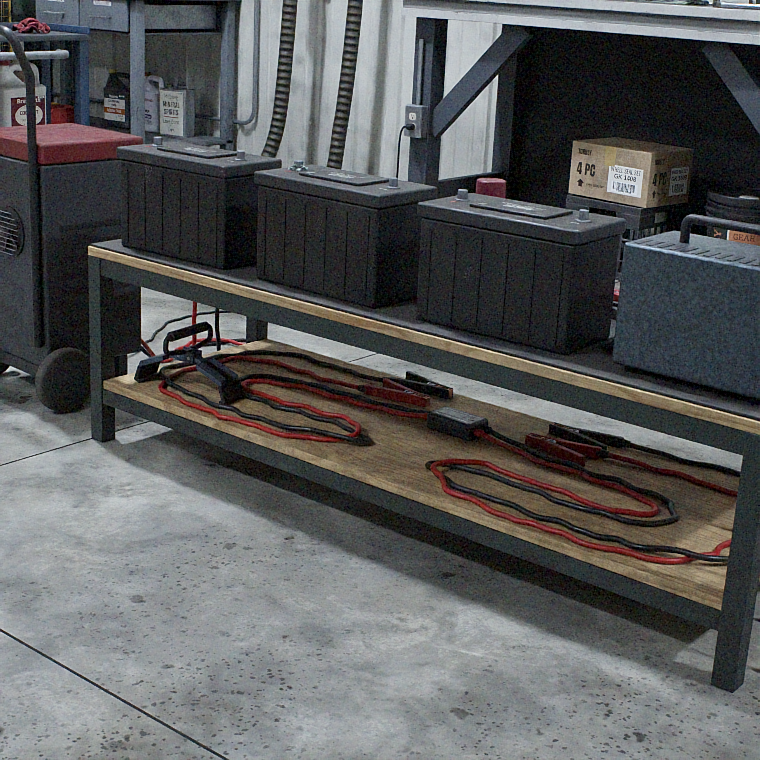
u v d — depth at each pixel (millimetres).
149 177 2797
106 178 3171
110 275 2884
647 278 2090
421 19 5048
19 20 7395
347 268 2495
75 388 3199
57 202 3087
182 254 2783
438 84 5120
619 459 2630
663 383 2113
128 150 2812
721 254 2049
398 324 2386
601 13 4510
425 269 2376
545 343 2254
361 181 2502
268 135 6212
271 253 2621
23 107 4523
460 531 2390
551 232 2194
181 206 2755
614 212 5217
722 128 5076
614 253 2296
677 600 2126
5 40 4300
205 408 2803
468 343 2293
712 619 2091
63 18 6414
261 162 2727
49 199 3069
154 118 6851
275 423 2730
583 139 5476
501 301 2288
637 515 2372
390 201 2427
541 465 2599
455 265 2334
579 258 2197
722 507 2438
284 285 2622
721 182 5124
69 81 7476
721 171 5115
